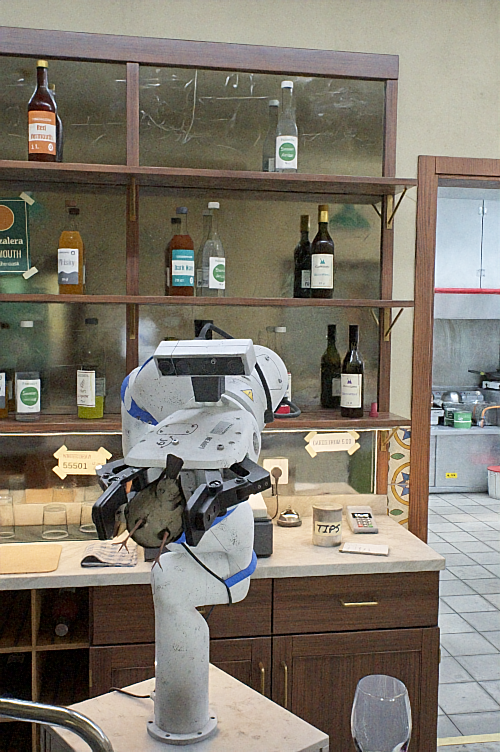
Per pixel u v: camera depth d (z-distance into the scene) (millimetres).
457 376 7661
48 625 2196
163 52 2438
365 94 2576
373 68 2554
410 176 2632
